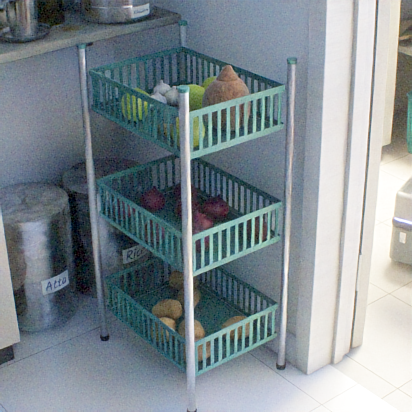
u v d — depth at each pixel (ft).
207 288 7.443
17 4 6.017
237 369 6.974
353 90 5.861
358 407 6.515
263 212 6.174
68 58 7.560
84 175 7.688
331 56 5.639
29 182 7.596
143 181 6.923
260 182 6.674
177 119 5.579
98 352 7.198
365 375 6.859
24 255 7.078
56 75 7.552
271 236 6.450
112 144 8.230
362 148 6.205
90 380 6.869
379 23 5.817
